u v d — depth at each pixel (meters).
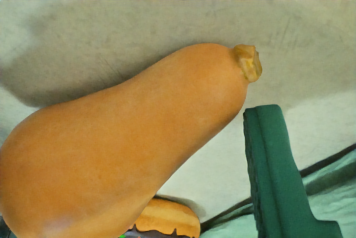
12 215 0.103
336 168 0.159
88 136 0.098
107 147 0.096
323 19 0.093
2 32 0.107
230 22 0.096
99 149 0.097
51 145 0.101
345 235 0.255
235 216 0.251
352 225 0.222
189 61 0.090
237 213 0.245
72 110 0.107
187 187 0.226
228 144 0.164
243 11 0.092
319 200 0.160
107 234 0.113
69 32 0.104
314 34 0.097
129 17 0.097
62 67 0.121
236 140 0.160
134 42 0.106
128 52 0.111
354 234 0.251
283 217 0.063
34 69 0.123
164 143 0.094
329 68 0.109
